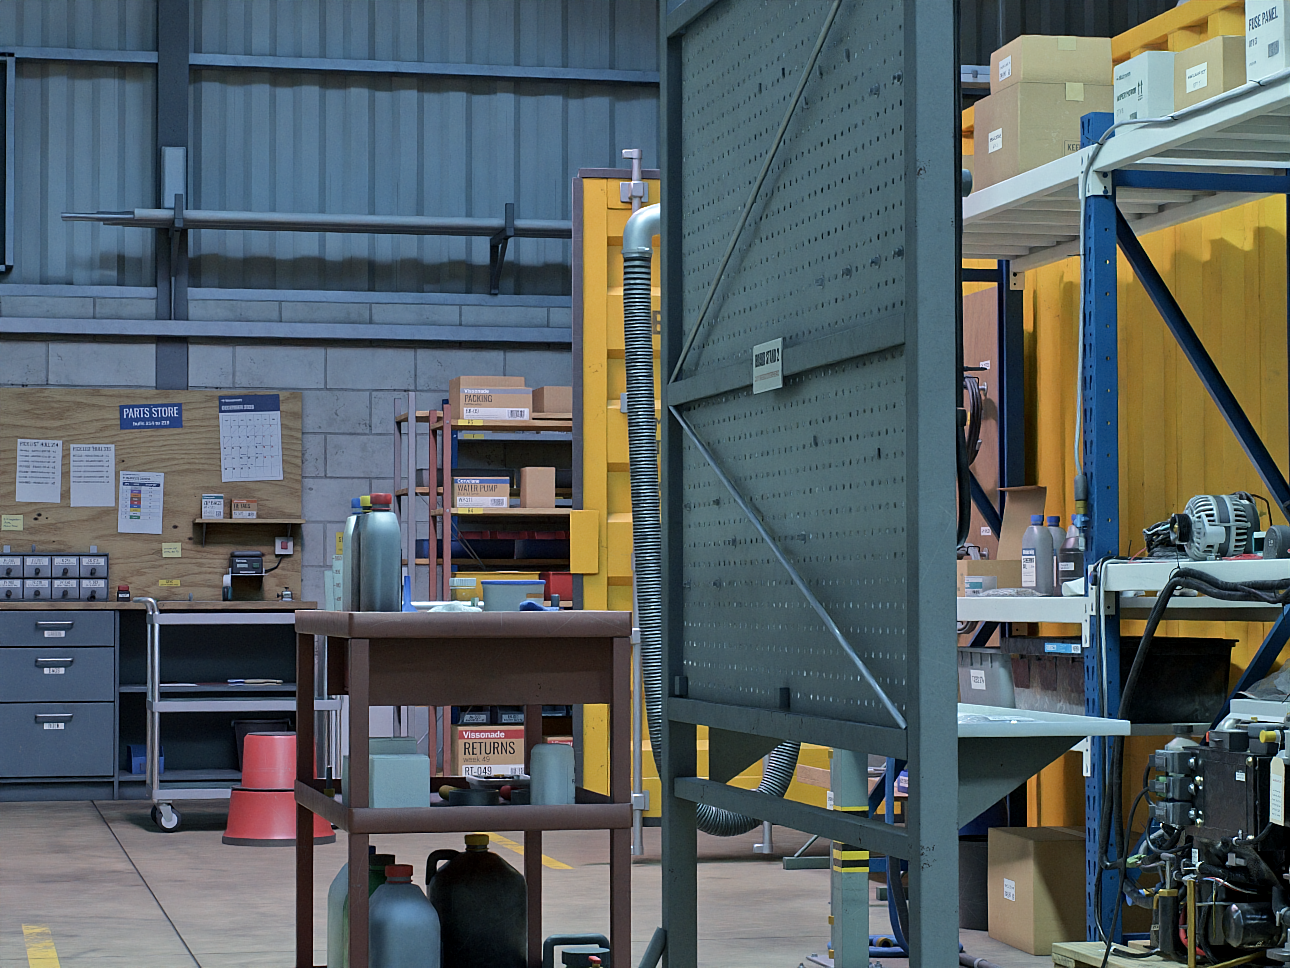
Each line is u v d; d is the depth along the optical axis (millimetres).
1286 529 6061
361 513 5364
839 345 3111
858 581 3111
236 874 9981
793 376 3355
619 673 5150
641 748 10264
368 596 5089
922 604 2848
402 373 14650
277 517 14452
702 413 3767
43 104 14508
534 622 5115
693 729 3861
